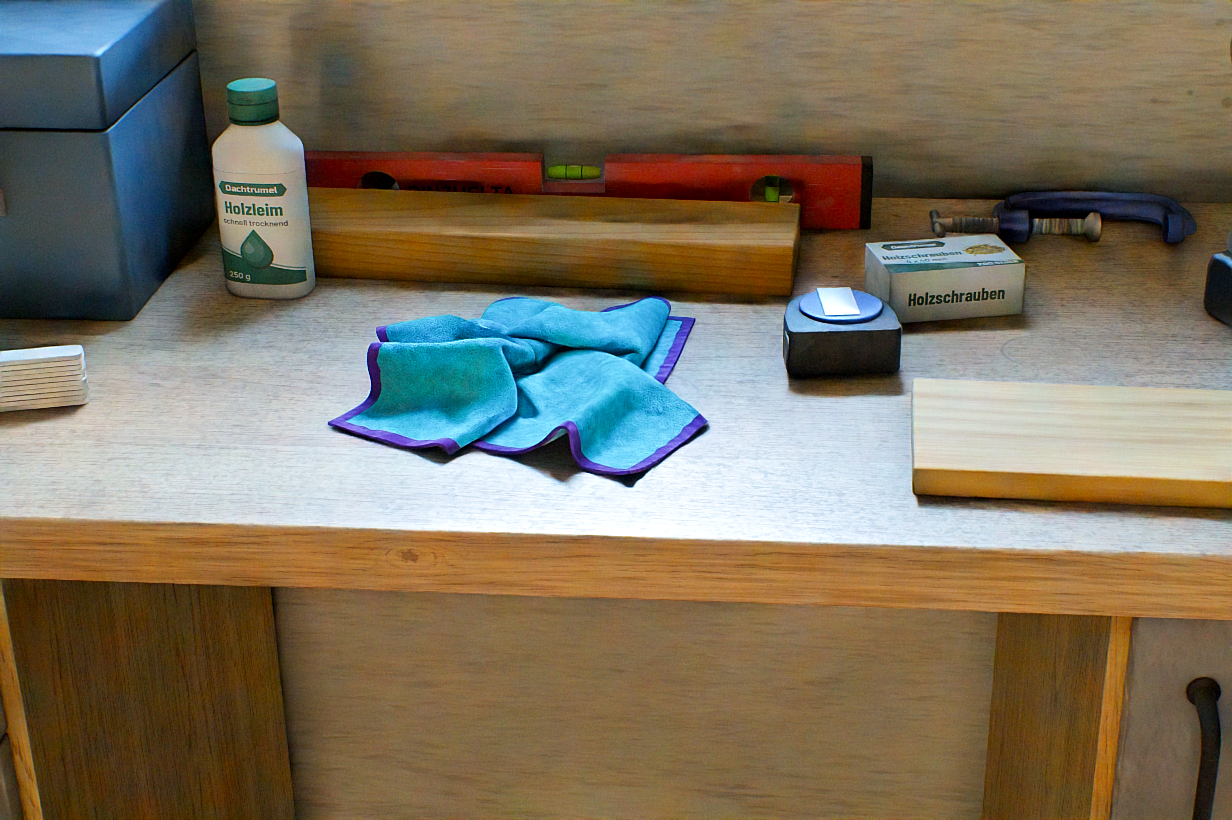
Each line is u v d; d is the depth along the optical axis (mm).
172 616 1461
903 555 1035
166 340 1297
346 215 1402
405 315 1330
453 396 1176
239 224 1336
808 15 1495
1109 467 1072
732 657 1751
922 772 1786
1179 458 1081
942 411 1139
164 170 1383
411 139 1567
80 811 1281
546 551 1054
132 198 1318
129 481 1113
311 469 1123
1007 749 1581
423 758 1831
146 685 1406
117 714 1347
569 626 1753
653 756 1806
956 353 1259
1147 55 1484
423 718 1811
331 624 1775
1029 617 1458
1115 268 1389
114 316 1324
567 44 1522
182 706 1491
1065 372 1229
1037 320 1306
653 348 1259
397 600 1758
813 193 1458
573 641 1760
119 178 1292
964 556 1032
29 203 1293
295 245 1342
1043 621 1376
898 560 1037
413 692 1799
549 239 1356
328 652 1789
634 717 1789
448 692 1796
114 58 1277
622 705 1785
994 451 1092
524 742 1812
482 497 1089
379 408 1189
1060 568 1030
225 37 1545
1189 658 1069
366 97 1555
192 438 1162
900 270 1290
